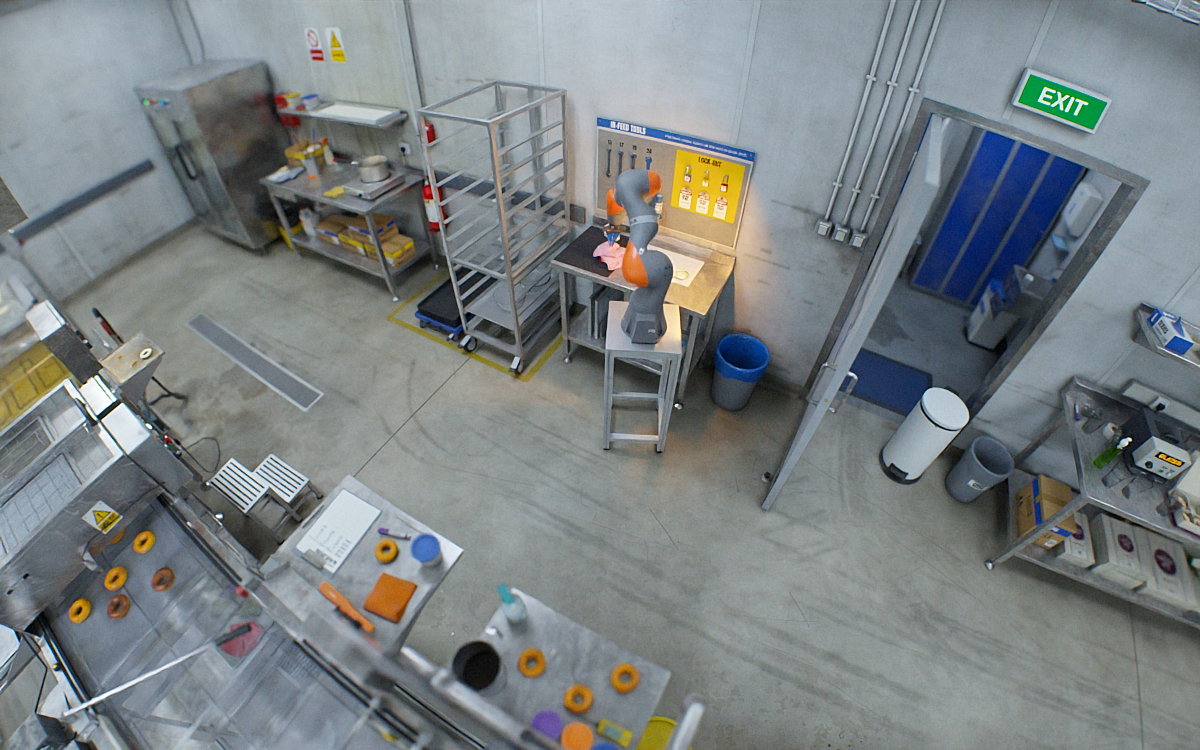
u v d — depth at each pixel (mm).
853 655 2173
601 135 2743
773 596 2401
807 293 2811
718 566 2518
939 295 4292
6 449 1246
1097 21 1300
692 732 1036
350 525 1703
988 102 1711
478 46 2694
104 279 4155
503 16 2490
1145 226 1627
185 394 3161
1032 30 1450
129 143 3910
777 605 2366
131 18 3397
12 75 2700
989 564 2464
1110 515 2419
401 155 3648
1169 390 1953
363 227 3762
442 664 2107
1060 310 2076
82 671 1111
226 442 2896
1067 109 1517
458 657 1276
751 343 3156
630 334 2418
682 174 2677
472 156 3324
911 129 1956
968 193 3573
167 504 1506
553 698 1334
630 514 2724
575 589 2411
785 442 3101
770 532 2660
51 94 3059
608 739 1257
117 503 1301
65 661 1064
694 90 2332
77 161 3508
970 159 3405
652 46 2268
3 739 1451
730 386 3086
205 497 2600
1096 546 2201
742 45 2072
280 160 4180
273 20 3244
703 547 2594
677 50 2228
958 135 3689
